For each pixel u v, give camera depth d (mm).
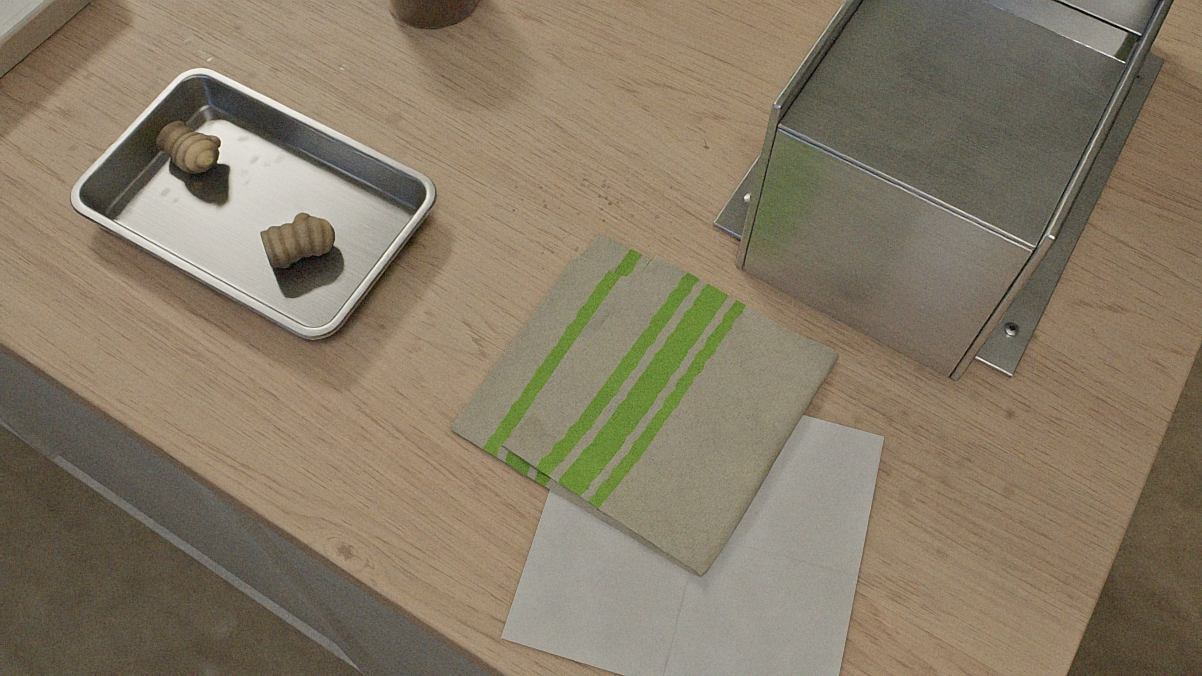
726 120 767
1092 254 720
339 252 713
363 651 1164
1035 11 616
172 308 694
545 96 775
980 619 608
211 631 1469
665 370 671
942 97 587
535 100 773
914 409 667
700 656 596
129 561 1511
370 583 615
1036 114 583
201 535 1168
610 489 632
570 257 714
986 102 586
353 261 710
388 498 638
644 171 746
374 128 761
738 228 721
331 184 737
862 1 619
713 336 682
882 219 592
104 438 923
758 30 806
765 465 637
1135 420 665
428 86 778
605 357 675
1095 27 611
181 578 1501
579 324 688
